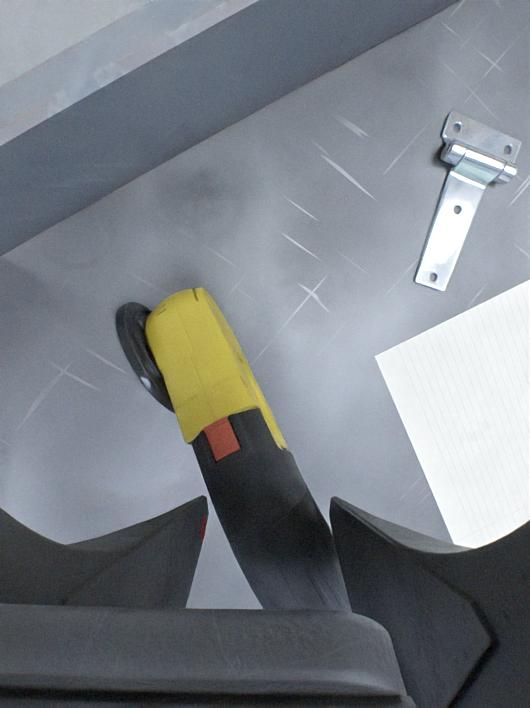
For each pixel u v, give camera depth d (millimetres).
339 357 227
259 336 221
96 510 229
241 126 201
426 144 211
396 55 202
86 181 174
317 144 206
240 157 203
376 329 226
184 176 202
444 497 249
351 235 216
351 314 223
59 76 120
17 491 223
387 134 208
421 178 214
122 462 226
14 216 169
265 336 221
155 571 74
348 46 184
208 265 211
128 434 223
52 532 229
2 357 209
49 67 119
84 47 119
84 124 137
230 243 210
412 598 59
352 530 96
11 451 218
